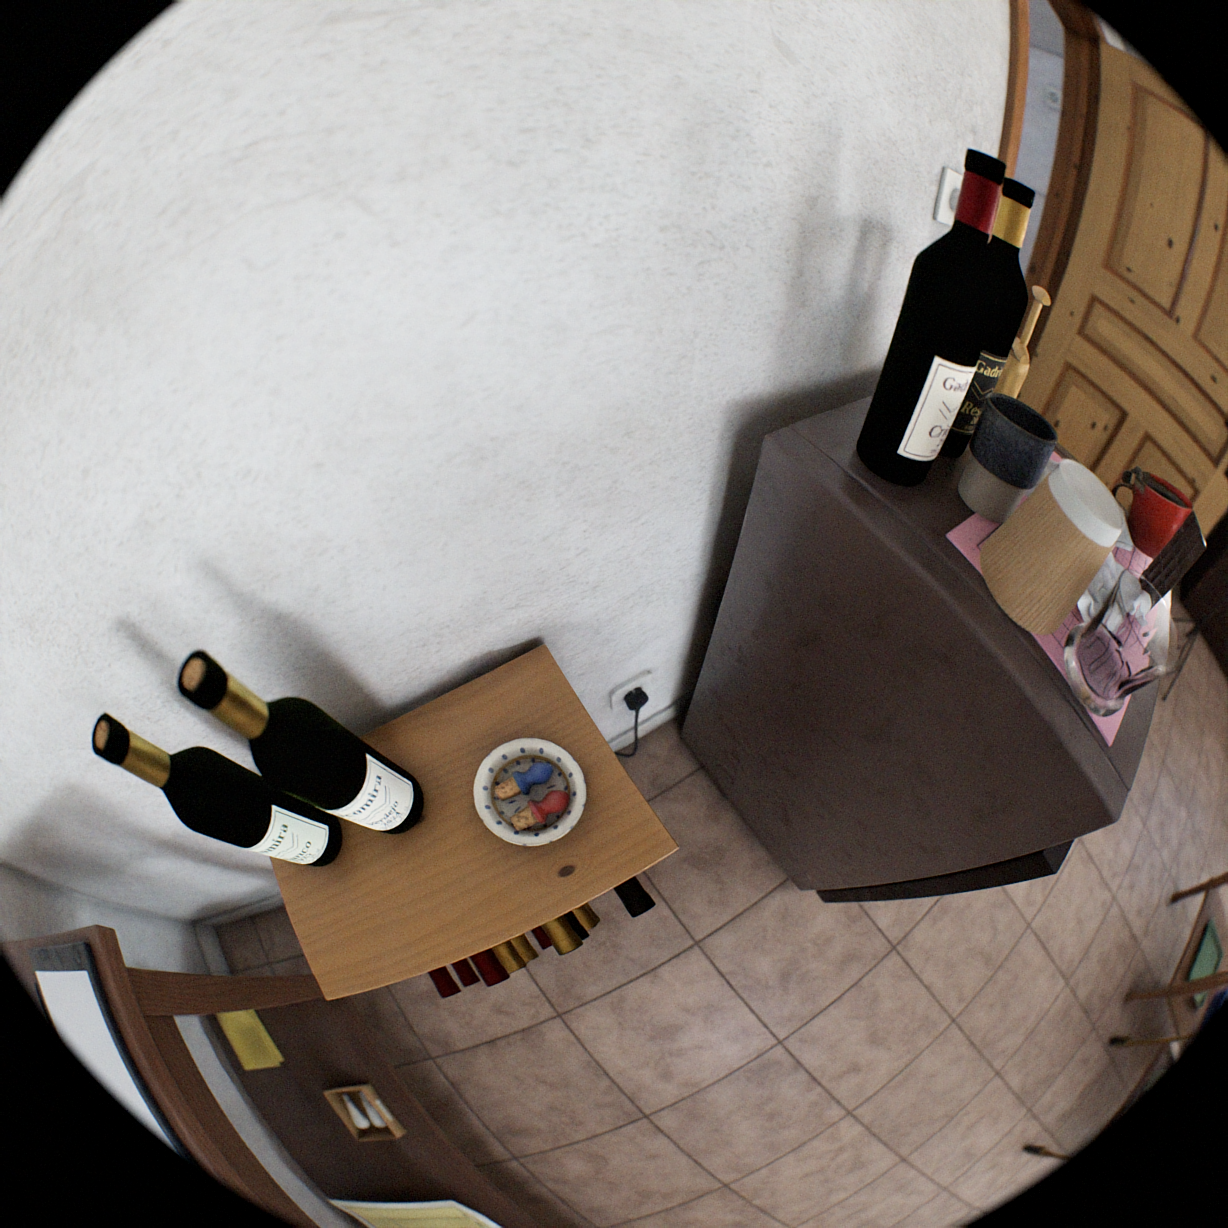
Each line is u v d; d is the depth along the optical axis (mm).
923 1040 529
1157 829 667
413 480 316
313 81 88
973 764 315
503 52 126
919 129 260
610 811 424
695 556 628
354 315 209
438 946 327
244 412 202
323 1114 277
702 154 233
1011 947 630
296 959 649
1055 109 693
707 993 701
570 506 431
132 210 71
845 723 475
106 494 155
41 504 113
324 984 274
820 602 439
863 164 284
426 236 199
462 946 330
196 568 237
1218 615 972
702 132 218
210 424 190
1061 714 232
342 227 167
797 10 134
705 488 530
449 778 438
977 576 310
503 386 306
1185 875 479
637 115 193
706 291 333
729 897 841
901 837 443
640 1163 392
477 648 502
